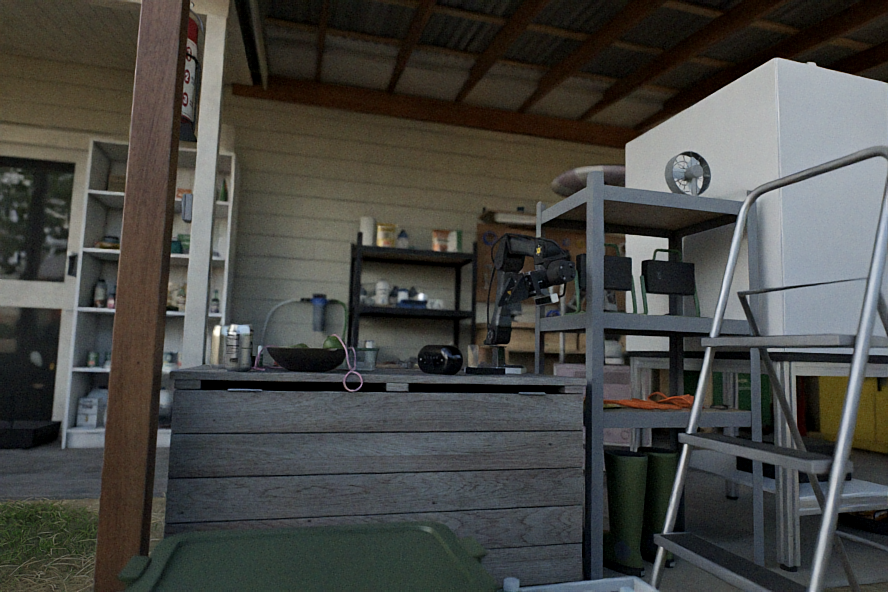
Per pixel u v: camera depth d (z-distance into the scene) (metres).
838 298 1.876
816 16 3.318
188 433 1.347
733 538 2.073
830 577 1.715
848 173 1.936
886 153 1.140
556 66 4.133
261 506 1.365
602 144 4.989
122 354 1.223
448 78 4.330
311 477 1.401
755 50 3.781
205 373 1.357
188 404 1.341
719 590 1.599
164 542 1.016
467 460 1.509
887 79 4.033
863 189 1.951
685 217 2.049
